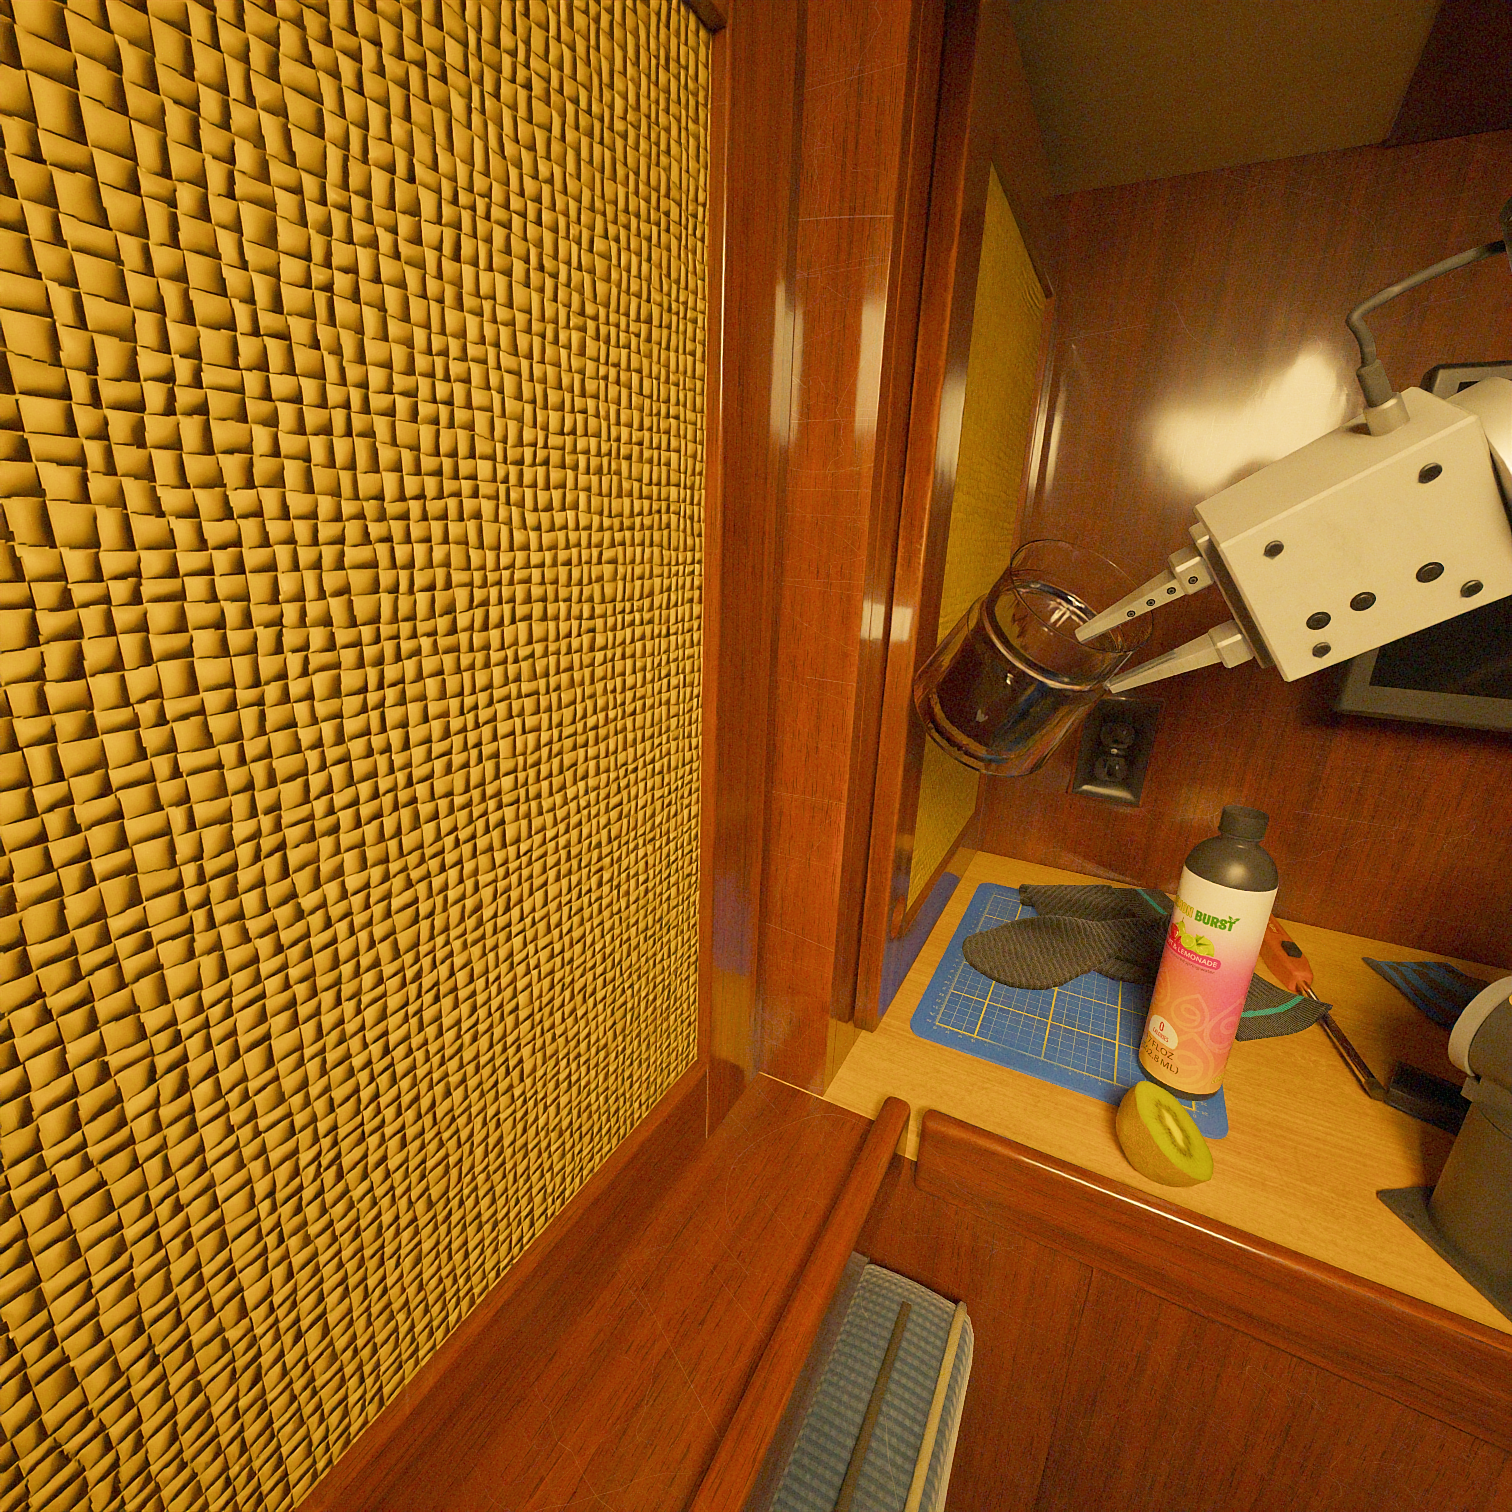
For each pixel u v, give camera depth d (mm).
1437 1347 335
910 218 355
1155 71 504
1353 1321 350
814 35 332
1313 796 724
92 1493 158
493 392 202
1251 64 494
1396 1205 422
